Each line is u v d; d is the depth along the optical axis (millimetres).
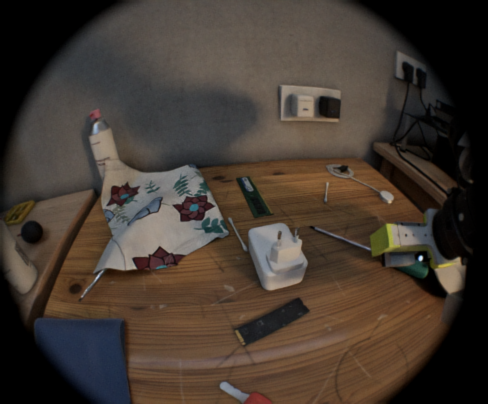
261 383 149
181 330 197
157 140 452
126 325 196
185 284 246
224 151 493
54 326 161
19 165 387
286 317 204
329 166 463
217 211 339
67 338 156
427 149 504
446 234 123
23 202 460
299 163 494
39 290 230
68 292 222
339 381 138
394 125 484
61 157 419
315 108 439
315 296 223
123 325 194
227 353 177
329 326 190
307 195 385
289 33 334
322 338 180
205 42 335
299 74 396
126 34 287
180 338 190
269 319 204
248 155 507
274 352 175
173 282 248
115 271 260
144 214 307
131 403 122
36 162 403
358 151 530
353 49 353
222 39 335
